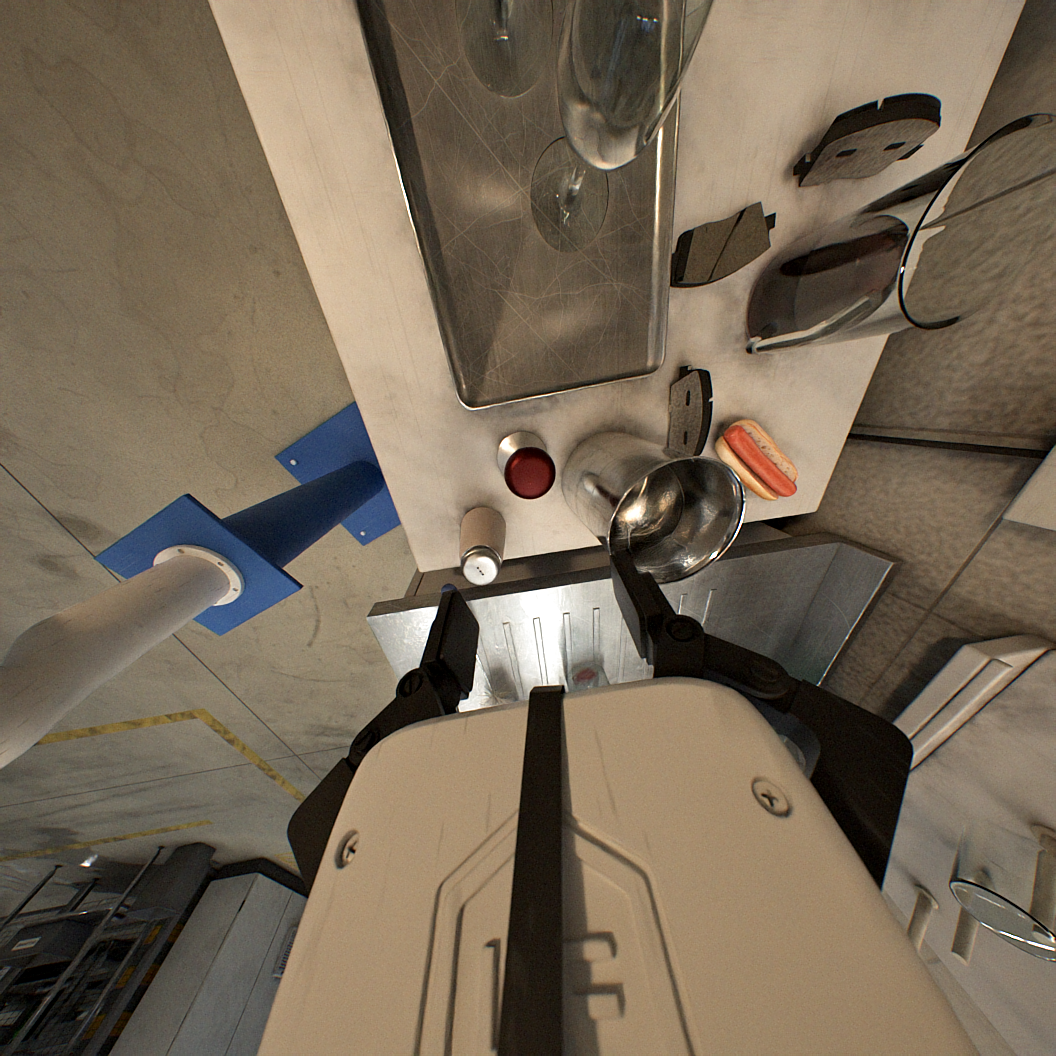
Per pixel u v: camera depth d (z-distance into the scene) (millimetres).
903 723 319
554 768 56
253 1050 2326
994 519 282
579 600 402
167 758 1844
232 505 1139
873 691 407
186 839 2367
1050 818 264
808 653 473
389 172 215
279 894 2728
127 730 1683
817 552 406
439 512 347
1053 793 260
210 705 1657
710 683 64
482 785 59
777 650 507
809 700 73
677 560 252
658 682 66
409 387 282
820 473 377
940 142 239
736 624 462
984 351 273
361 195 219
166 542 468
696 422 291
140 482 1065
